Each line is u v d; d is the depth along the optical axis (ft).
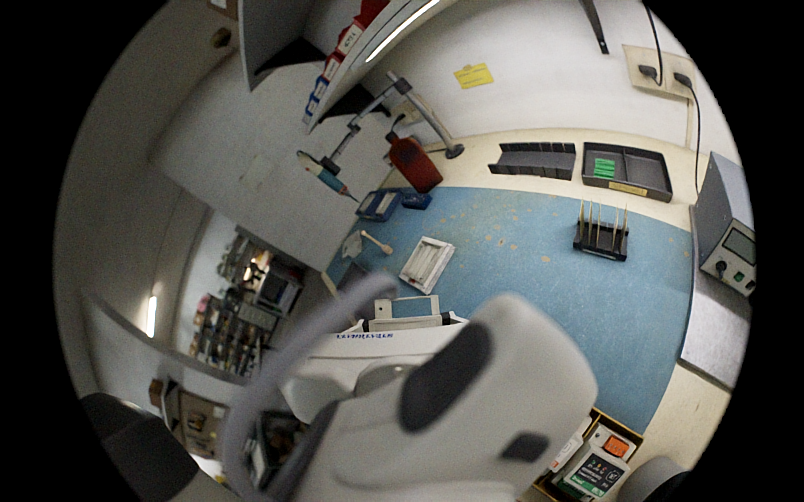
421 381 0.164
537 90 0.989
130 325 1.446
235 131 3.400
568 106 0.917
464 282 1.226
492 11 0.529
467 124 1.856
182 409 2.216
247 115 3.418
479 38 0.819
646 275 0.473
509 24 0.574
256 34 0.623
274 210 4.832
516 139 1.456
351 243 2.487
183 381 2.385
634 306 0.487
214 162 3.345
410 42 1.111
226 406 3.213
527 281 0.950
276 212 4.883
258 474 2.222
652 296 0.421
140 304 3.485
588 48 0.367
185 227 6.916
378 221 2.380
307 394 0.327
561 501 0.231
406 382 0.172
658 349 0.315
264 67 1.191
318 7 0.765
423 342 0.465
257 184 4.312
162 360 1.996
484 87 1.280
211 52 1.414
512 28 0.595
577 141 0.991
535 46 0.637
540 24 0.440
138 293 3.249
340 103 1.903
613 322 0.546
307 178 5.102
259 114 3.613
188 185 3.037
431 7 0.511
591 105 0.747
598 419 0.393
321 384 0.319
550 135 1.198
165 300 6.606
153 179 2.501
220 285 11.101
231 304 11.627
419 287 1.385
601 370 0.501
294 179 4.896
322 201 5.578
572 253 0.821
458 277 1.274
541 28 0.466
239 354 12.923
